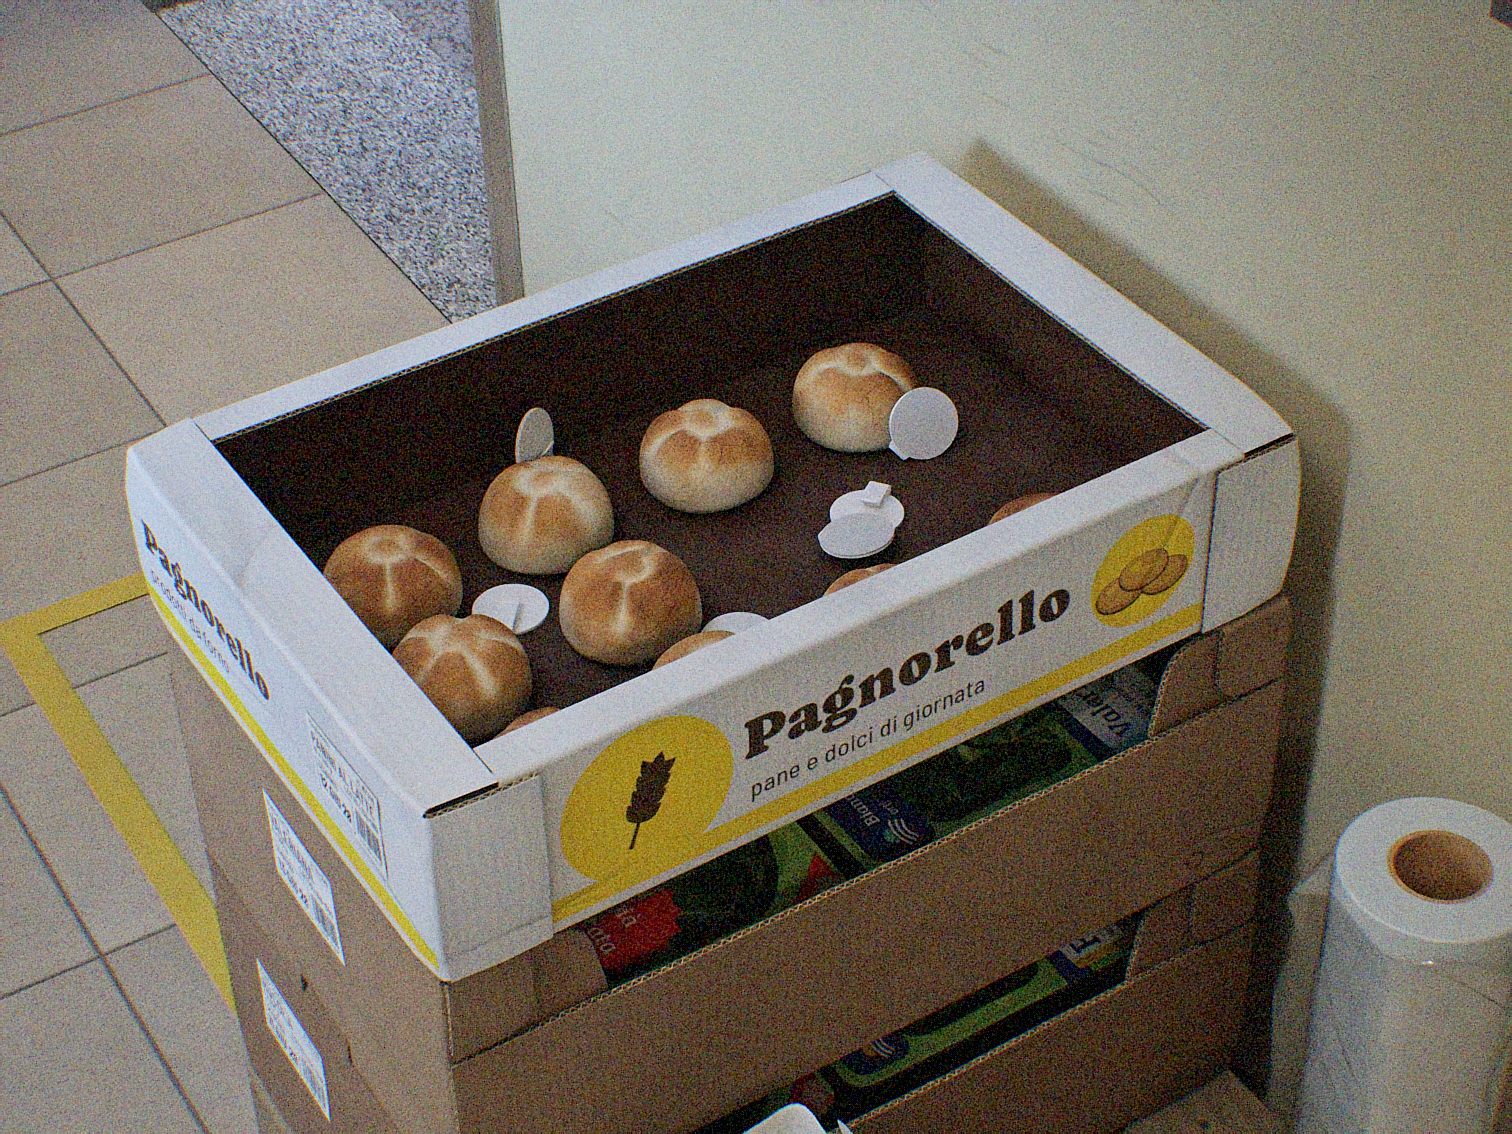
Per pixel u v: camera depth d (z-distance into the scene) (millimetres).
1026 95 1950
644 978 1654
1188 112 1795
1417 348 1678
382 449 1855
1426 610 1760
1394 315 1686
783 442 1936
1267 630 1805
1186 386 1761
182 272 3196
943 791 1852
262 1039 2027
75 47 3604
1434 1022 1530
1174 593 1741
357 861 1612
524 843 1529
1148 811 1840
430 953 1551
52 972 2376
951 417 1914
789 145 2278
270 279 3181
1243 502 1725
